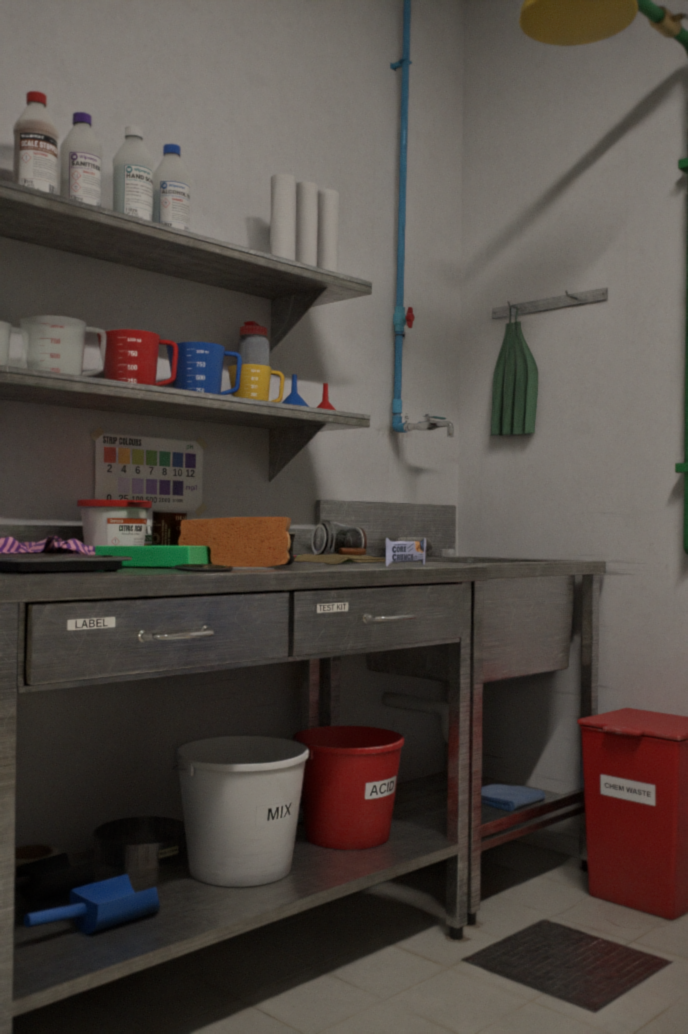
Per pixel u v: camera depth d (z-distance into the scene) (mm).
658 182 2708
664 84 2700
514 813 2483
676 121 2674
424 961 2150
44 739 2139
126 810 2288
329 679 2683
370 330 2876
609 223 2811
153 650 1638
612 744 2488
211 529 1929
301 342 2680
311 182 2478
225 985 2025
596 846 2527
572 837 2864
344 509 2767
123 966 1618
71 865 2074
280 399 2394
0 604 1463
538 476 2964
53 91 2149
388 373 2933
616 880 2490
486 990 2018
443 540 3084
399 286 2899
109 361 2105
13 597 1444
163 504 2353
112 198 2256
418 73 3026
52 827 2154
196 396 2126
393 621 2067
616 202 2796
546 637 2648
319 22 2724
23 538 2077
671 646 2661
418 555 2219
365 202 2859
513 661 2543
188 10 2406
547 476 2942
